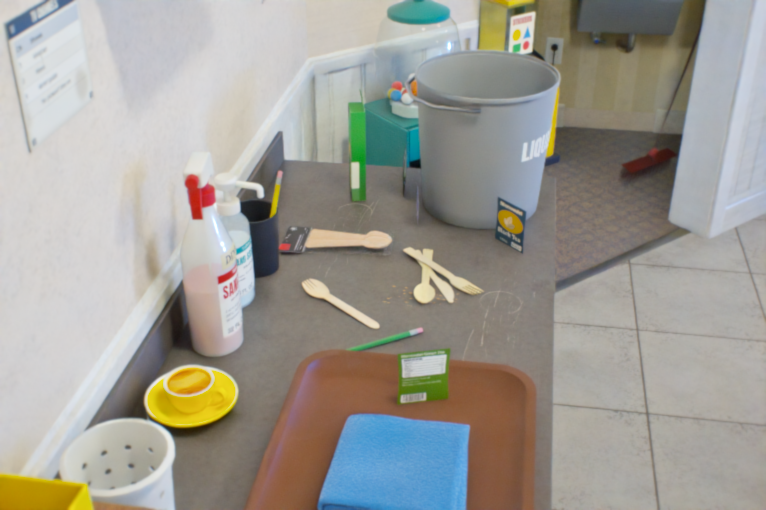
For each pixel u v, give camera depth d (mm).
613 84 4149
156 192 1277
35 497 720
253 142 1703
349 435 1103
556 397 2635
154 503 937
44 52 948
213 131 1490
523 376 1199
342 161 2254
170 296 1322
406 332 1343
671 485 2342
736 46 3054
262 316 1391
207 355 1303
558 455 2435
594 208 3600
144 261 1255
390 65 2217
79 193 1055
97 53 1070
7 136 898
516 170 1558
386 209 1678
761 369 2742
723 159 3236
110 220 1140
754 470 2386
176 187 1350
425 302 1407
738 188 3386
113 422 985
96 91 1076
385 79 2226
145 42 1200
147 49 1208
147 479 913
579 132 4223
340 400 1184
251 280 1408
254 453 1140
